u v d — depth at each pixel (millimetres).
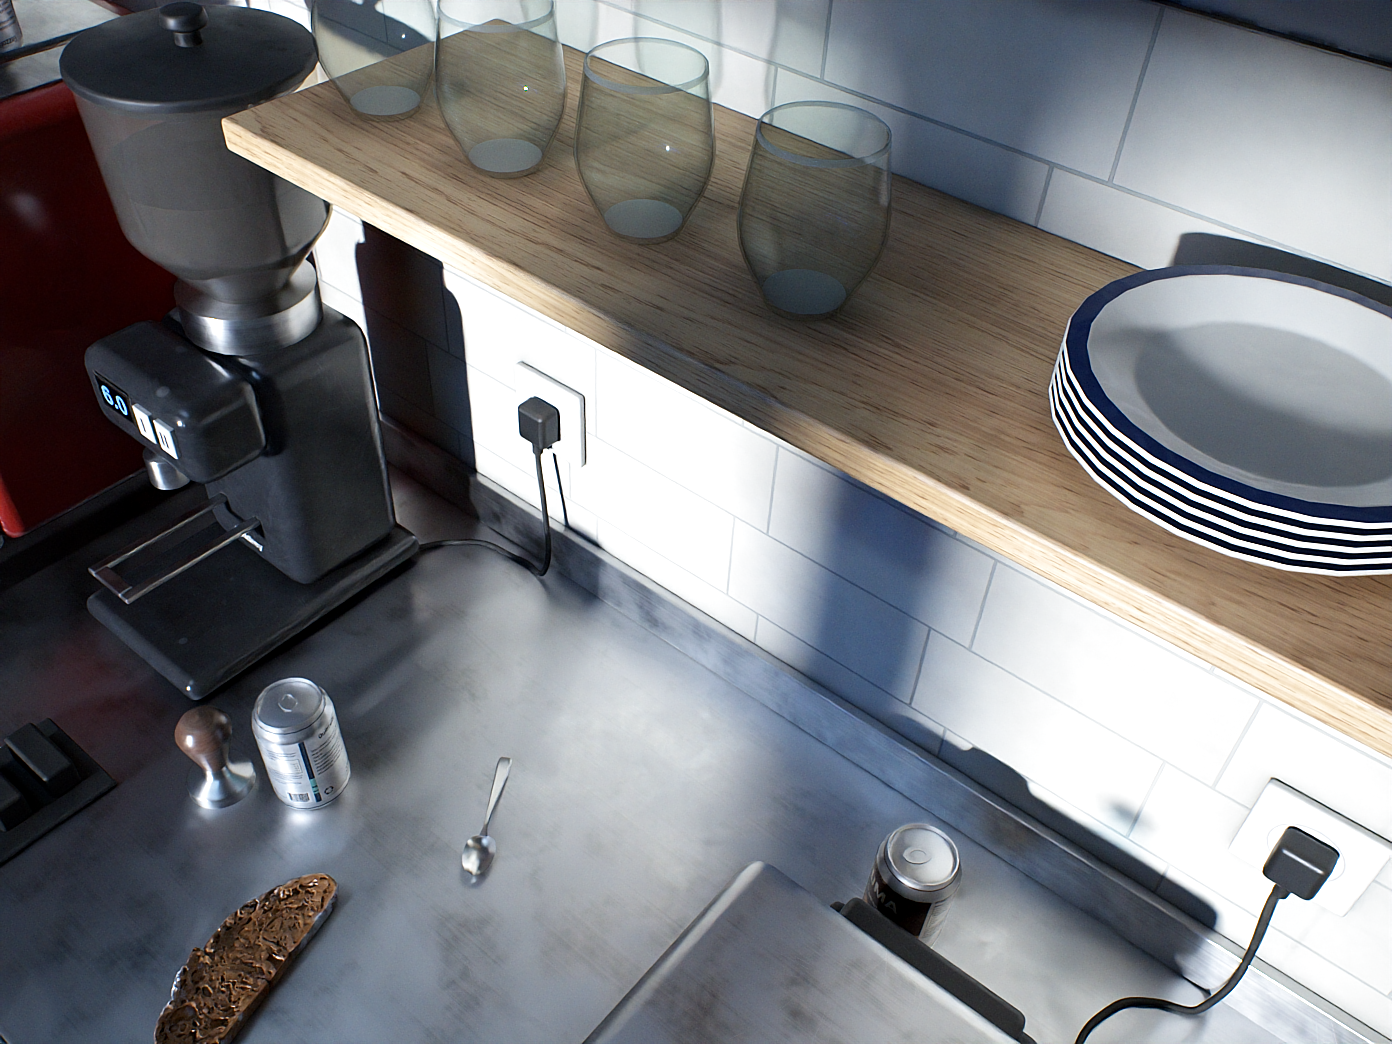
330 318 1103
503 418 1241
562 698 1182
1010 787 1034
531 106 841
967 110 739
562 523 1273
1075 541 544
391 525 1264
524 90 859
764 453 1015
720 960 865
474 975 975
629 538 1208
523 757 1130
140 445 1253
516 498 1298
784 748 1149
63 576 1271
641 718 1168
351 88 849
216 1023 928
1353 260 643
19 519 1185
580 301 669
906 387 623
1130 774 937
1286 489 518
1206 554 542
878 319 667
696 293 679
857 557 1008
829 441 599
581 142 805
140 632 1174
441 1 984
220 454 1039
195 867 1035
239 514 1206
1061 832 1022
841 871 1057
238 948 970
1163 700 878
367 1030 940
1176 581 528
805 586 1071
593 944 999
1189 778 901
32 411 1142
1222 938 960
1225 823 901
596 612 1265
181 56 914
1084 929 1027
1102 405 546
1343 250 643
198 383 1026
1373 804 810
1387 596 527
